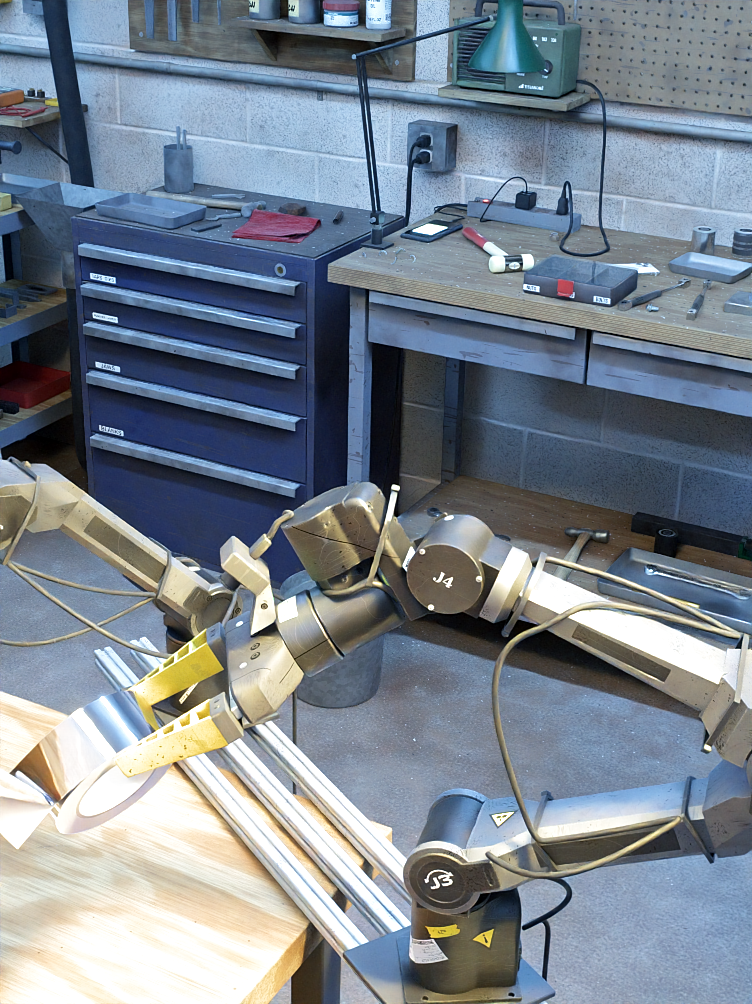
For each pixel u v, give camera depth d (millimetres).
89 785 1119
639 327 2930
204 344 3640
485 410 3873
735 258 3320
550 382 3755
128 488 3922
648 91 3350
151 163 4088
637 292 3080
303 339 3491
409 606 1112
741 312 2962
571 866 1155
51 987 1276
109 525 1447
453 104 3574
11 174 4227
